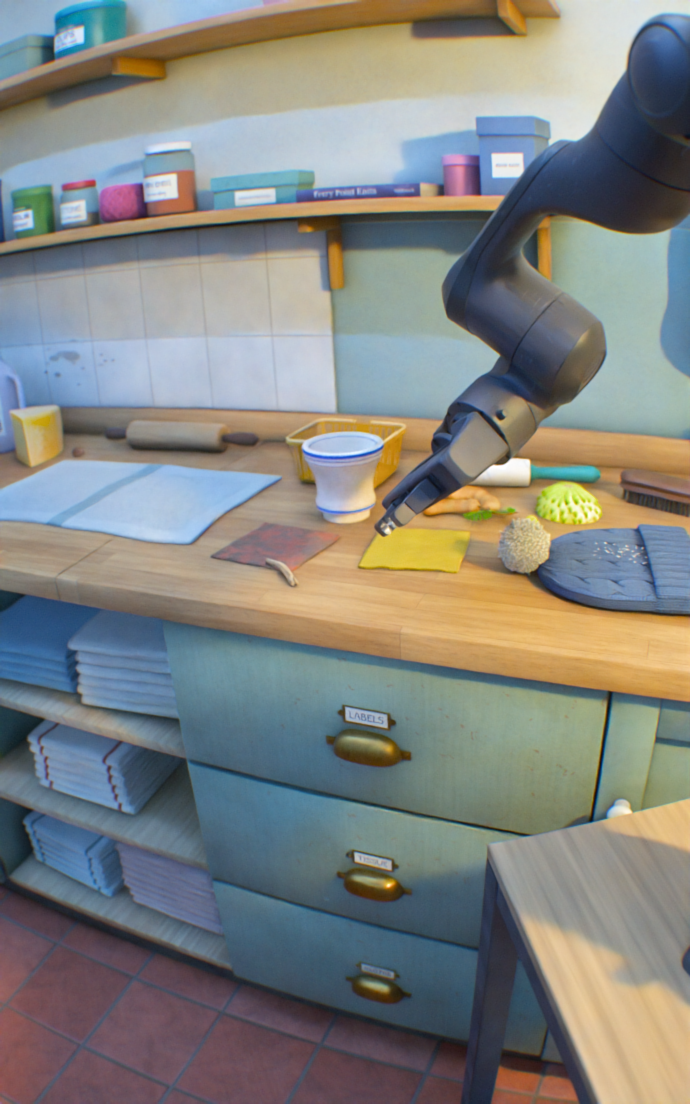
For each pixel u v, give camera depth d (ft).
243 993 4.793
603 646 2.798
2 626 4.616
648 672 2.671
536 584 3.267
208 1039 4.442
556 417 4.636
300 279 4.853
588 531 3.538
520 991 3.636
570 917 2.019
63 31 4.110
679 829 2.273
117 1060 4.257
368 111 4.277
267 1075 4.189
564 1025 1.708
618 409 4.470
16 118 5.119
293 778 3.578
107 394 5.763
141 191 4.640
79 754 4.568
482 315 2.628
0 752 5.139
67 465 5.141
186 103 4.642
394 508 2.879
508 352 2.660
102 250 5.287
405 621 3.054
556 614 3.031
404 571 3.447
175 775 4.972
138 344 5.489
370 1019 4.515
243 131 4.600
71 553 3.834
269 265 4.889
